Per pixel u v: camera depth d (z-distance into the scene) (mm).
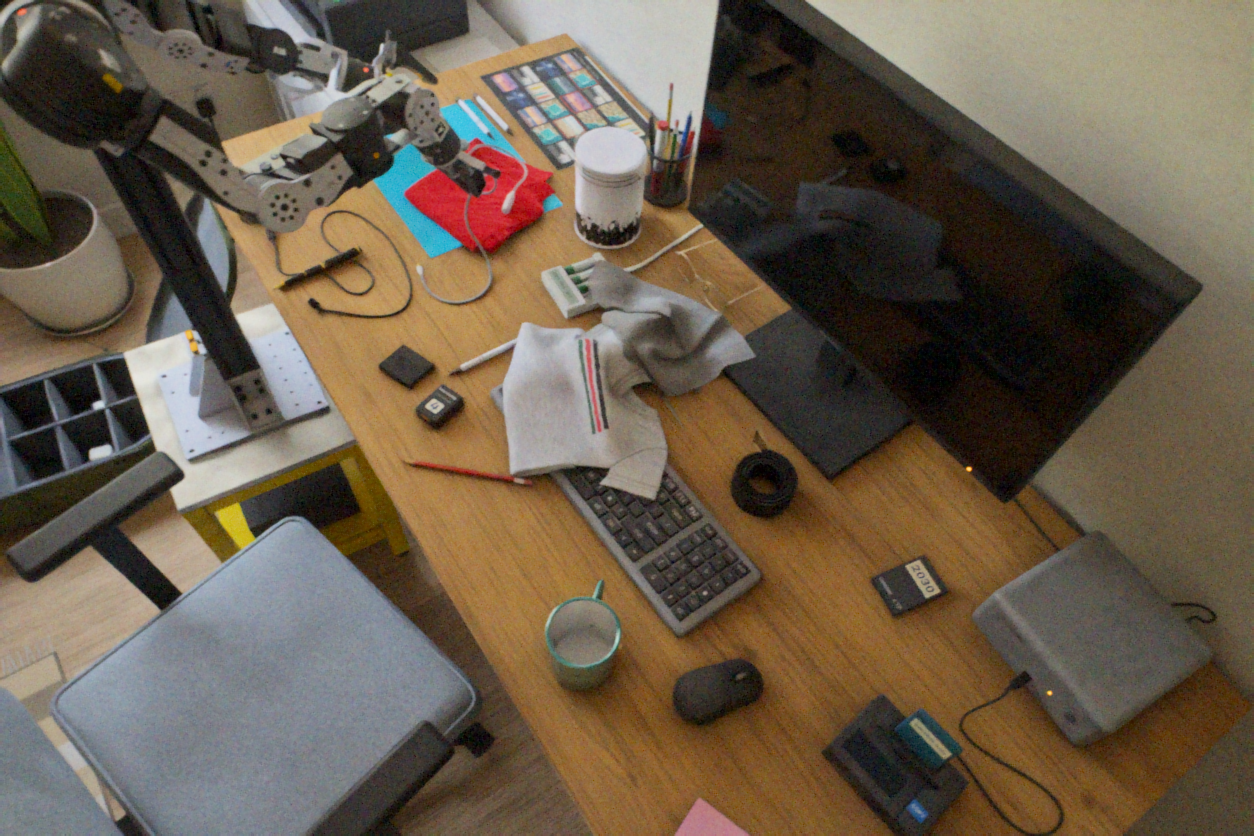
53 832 874
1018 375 909
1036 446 938
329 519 1703
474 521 1090
